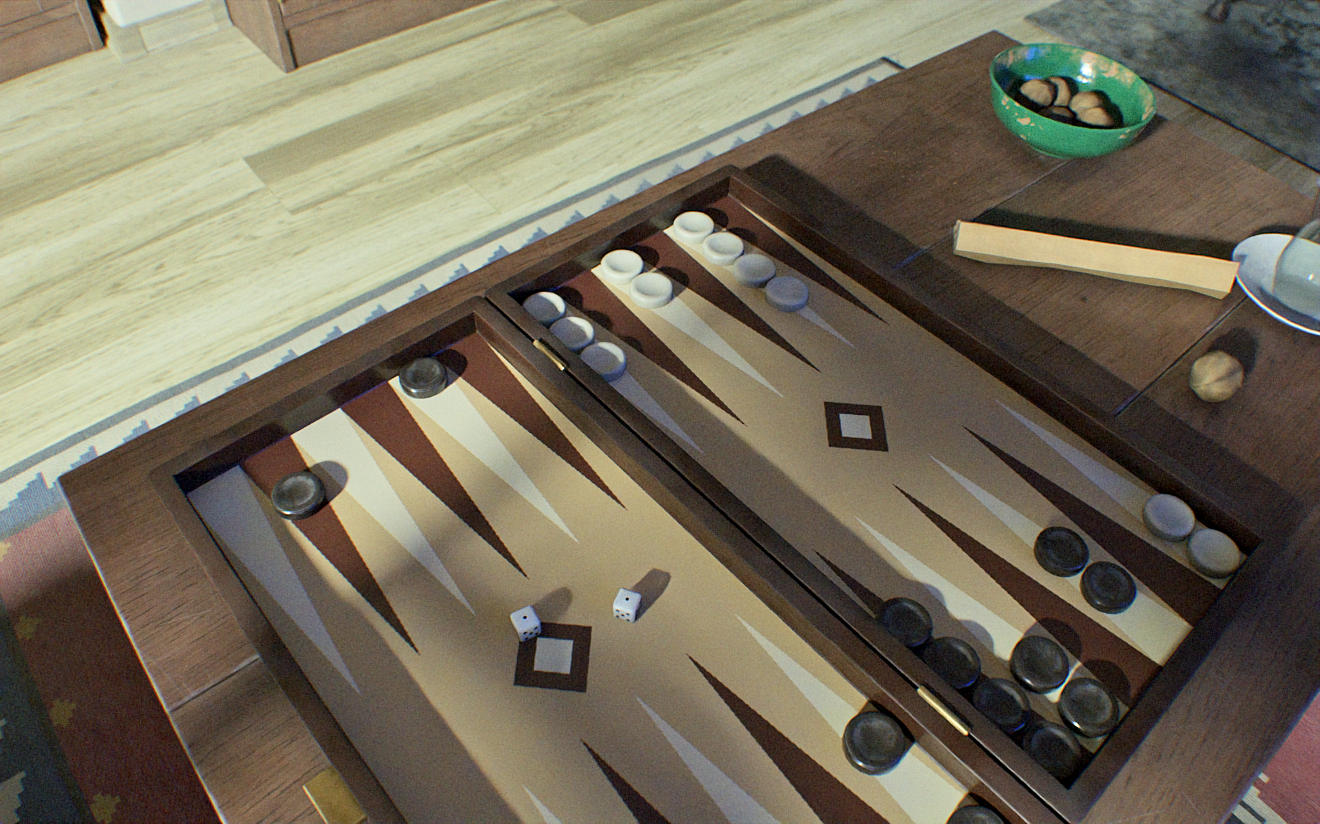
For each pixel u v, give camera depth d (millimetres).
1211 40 1911
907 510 546
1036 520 544
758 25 1869
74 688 923
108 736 892
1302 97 1775
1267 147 1655
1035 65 841
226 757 448
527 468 559
